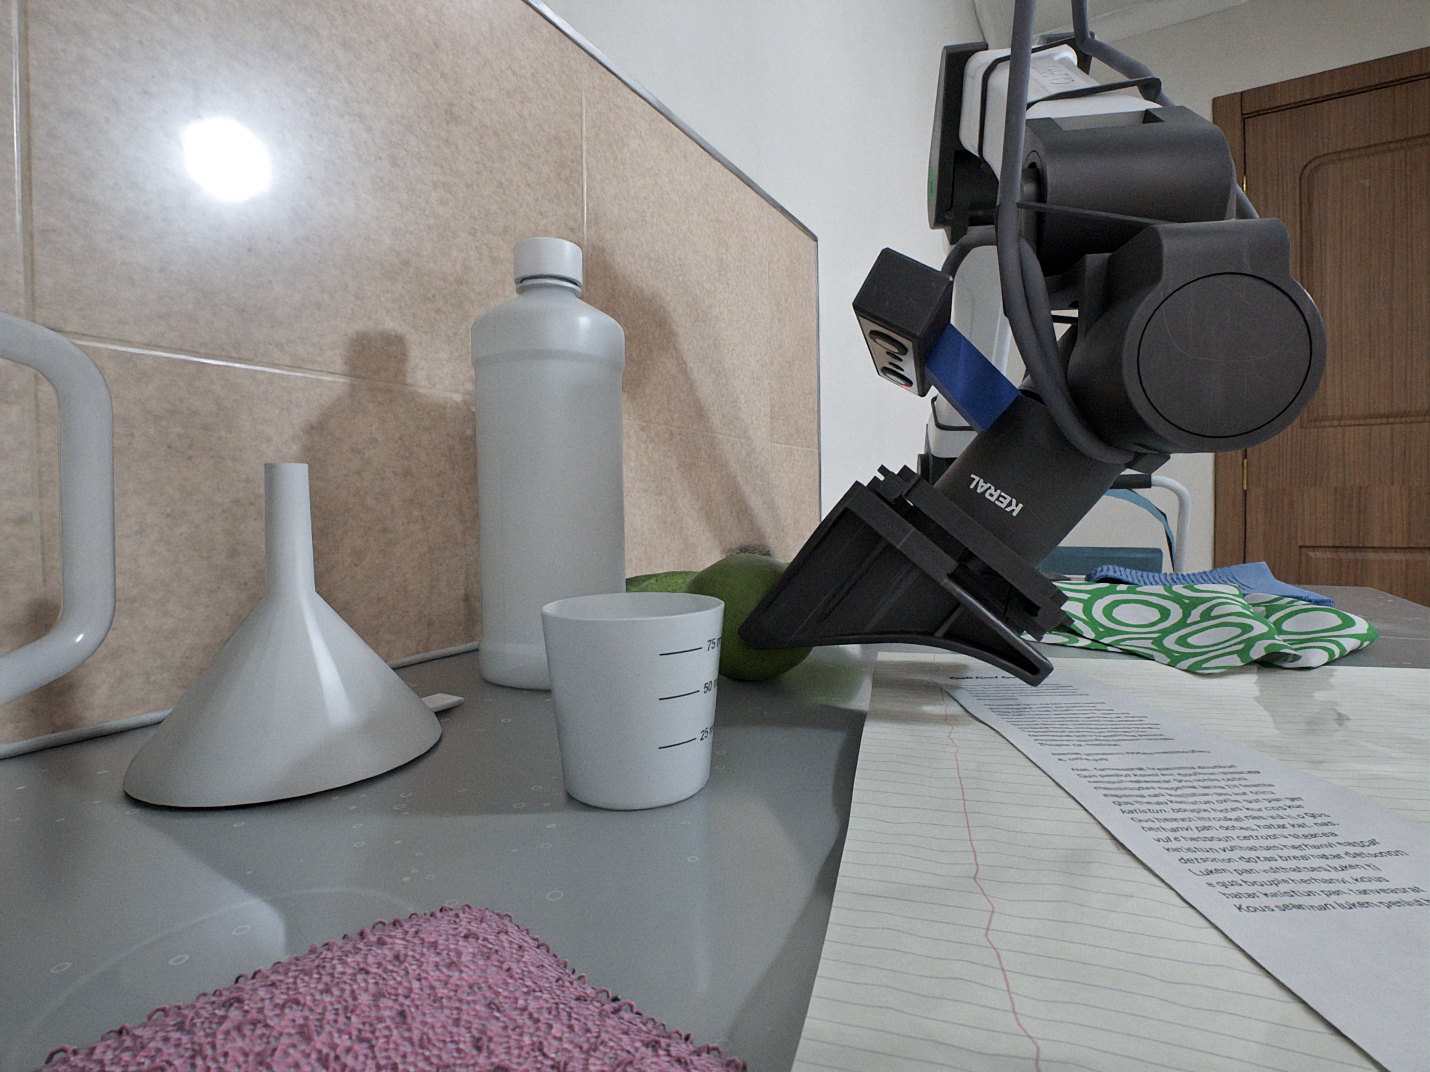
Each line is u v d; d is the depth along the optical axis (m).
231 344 0.296
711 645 0.199
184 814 0.189
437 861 0.164
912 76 1.354
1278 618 0.392
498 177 0.426
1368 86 1.811
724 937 0.134
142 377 0.268
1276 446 1.955
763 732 0.256
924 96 1.439
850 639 0.279
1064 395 0.247
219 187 0.291
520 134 0.441
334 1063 0.083
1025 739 0.230
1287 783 0.190
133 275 0.265
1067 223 0.262
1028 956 0.118
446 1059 0.086
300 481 0.232
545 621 0.196
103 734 0.255
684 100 0.634
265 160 0.307
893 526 0.260
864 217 1.089
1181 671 0.328
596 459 0.326
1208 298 0.197
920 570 0.273
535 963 0.108
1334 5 1.846
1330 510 1.897
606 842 0.173
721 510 0.669
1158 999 0.107
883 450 1.175
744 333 0.709
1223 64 1.979
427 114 0.381
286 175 0.315
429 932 0.108
